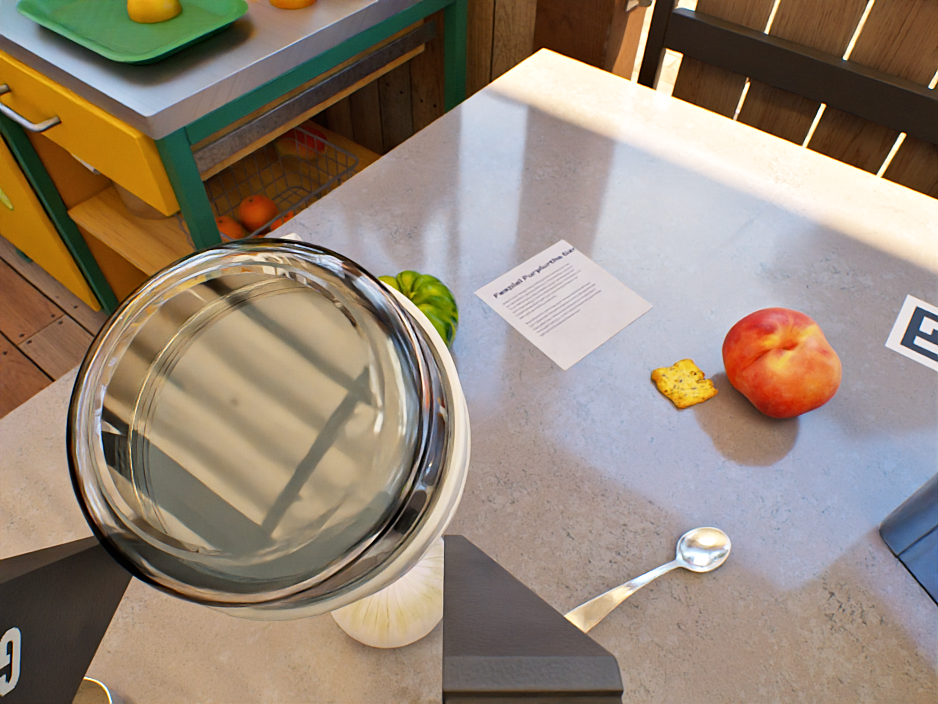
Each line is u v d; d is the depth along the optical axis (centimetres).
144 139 79.7
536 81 92.1
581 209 74.5
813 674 43.9
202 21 89.7
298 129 128.7
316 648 44.5
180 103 77.6
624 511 51.3
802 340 53.2
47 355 160.8
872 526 50.8
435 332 19.5
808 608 46.7
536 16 110.5
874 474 53.7
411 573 41.1
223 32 88.4
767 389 52.4
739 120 109.1
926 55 87.3
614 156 81.1
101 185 138.9
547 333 62.6
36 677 13.6
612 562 48.7
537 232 71.8
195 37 82.7
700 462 54.2
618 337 62.5
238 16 86.4
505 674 9.2
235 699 42.3
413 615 40.5
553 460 54.0
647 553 49.2
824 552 49.4
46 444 54.0
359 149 149.7
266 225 110.3
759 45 97.1
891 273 68.9
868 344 62.6
